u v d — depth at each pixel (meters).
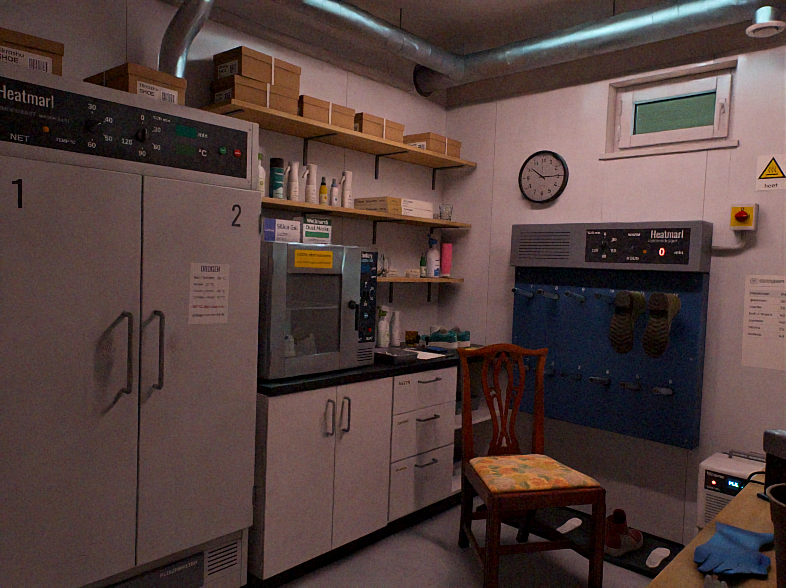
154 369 1.942
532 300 3.377
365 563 2.672
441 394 3.079
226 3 2.714
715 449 2.851
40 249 1.677
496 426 2.805
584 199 3.274
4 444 1.644
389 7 3.112
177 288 1.982
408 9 3.128
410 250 3.741
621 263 2.971
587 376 3.162
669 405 2.884
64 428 1.753
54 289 1.709
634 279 2.988
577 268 3.136
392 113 3.542
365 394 2.664
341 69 3.228
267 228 2.500
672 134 3.031
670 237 2.813
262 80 2.595
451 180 3.891
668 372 2.885
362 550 2.790
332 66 3.180
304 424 2.414
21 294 1.650
